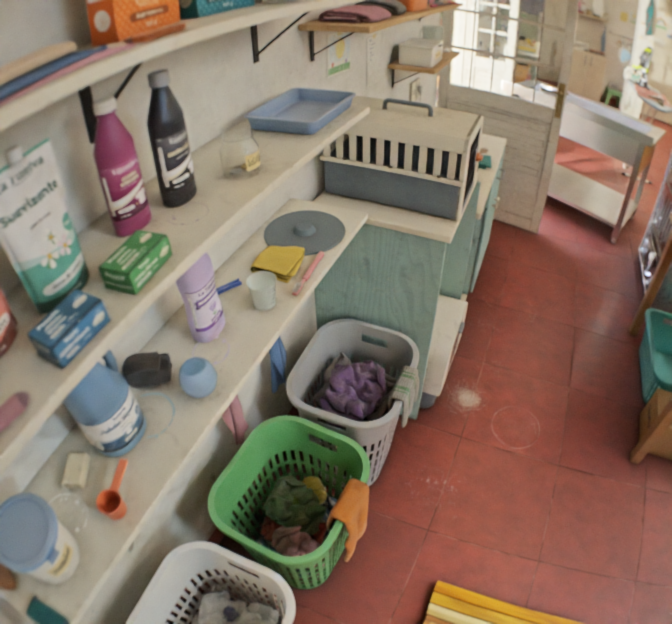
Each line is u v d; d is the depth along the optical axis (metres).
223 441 1.409
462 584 1.424
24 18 0.446
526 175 2.812
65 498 0.677
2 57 0.444
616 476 1.681
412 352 1.538
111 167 0.600
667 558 1.357
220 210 0.725
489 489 1.704
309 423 1.330
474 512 1.636
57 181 0.527
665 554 1.372
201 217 0.712
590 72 5.485
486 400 2.029
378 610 1.372
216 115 0.954
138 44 0.449
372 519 1.638
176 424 0.806
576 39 5.545
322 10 1.200
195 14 0.608
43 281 0.522
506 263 2.774
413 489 1.726
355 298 1.659
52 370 0.479
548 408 1.976
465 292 2.433
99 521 0.653
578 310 2.454
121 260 0.573
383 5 1.249
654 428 1.563
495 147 2.259
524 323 2.386
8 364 0.484
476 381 2.112
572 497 1.638
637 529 1.483
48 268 0.522
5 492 0.636
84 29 0.555
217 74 0.904
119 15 0.483
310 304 1.785
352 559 1.520
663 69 5.130
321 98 1.114
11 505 0.549
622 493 1.617
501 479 1.733
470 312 2.455
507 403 2.011
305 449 1.412
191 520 1.323
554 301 2.512
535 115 2.516
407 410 1.431
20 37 0.456
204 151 0.915
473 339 2.310
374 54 1.653
